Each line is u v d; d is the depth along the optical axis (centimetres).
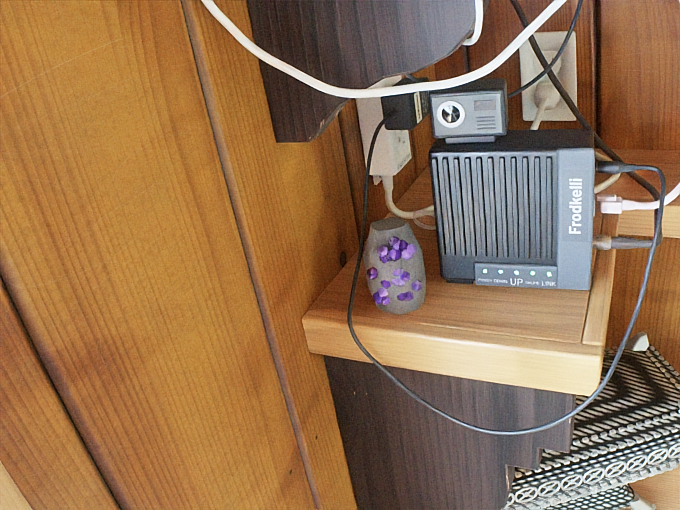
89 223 30.7
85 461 31.2
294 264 49.8
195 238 38.5
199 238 38.9
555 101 70.2
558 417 46.7
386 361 49.2
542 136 45.2
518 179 44.8
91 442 31.8
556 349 41.8
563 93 57.1
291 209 48.8
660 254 77.0
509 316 46.4
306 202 50.9
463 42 38.1
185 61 36.3
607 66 68.8
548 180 43.5
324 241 54.3
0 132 25.6
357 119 58.6
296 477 52.7
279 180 46.9
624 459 64.2
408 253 46.0
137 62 32.7
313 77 41.7
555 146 42.9
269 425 48.1
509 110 77.1
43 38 27.1
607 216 57.7
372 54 38.9
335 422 59.0
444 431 53.2
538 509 73.5
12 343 26.9
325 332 50.7
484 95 43.5
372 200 63.2
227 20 36.7
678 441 63.7
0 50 25.1
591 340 41.9
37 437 28.3
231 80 40.5
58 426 29.5
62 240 29.2
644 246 45.6
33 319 28.0
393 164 59.1
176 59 35.6
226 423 42.8
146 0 32.8
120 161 32.3
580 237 44.7
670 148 70.0
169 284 36.6
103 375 32.2
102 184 31.3
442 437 53.7
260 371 46.4
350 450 60.6
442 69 78.4
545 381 43.1
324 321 50.3
